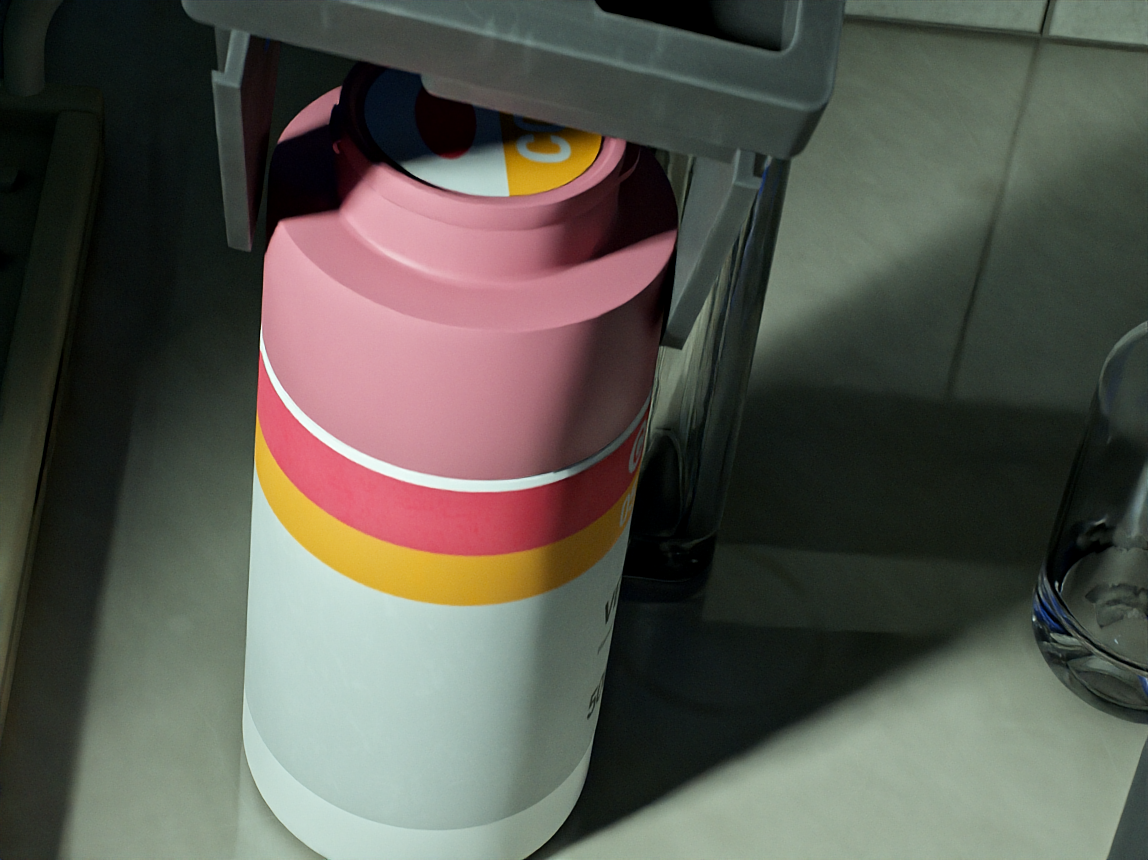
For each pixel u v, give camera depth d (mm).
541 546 443
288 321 430
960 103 754
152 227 647
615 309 419
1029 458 626
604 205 425
